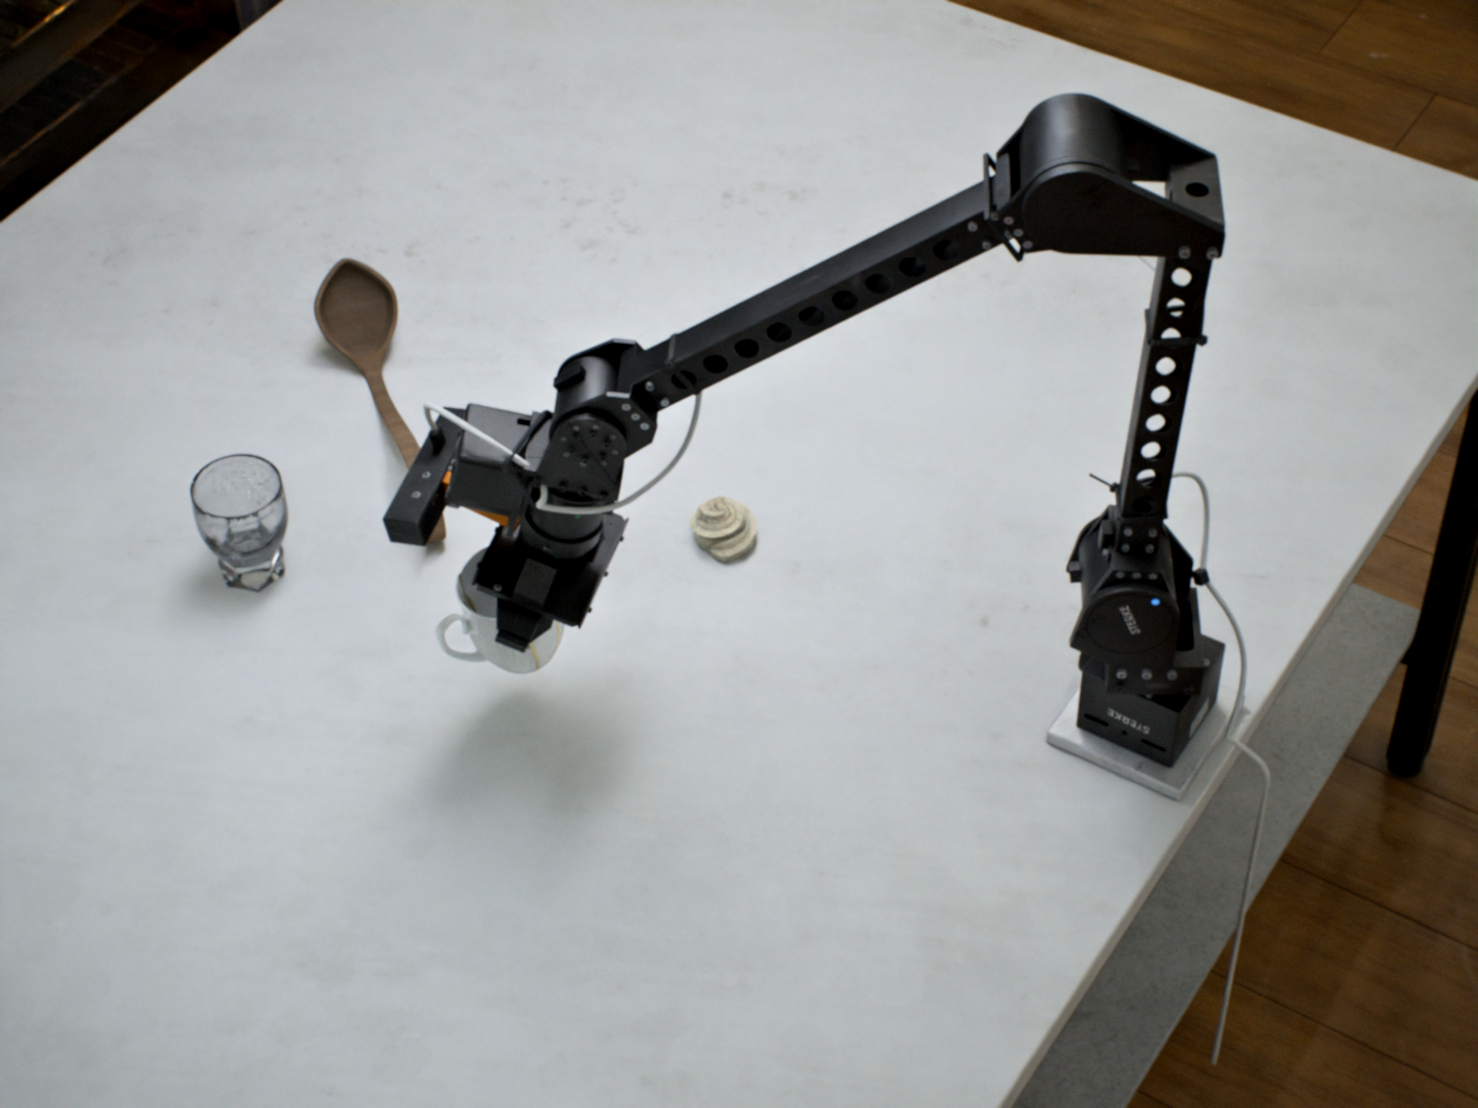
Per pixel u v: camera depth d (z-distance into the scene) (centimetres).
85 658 223.7
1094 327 250.0
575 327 251.3
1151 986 268.8
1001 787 212.5
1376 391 243.3
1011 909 204.3
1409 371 245.1
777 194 264.4
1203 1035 292.2
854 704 218.7
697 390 191.0
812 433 240.8
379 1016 198.7
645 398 191.9
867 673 221.0
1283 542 230.5
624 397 189.9
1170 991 268.4
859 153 268.6
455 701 219.7
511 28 284.4
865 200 263.5
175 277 257.3
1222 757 214.2
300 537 233.0
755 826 210.3
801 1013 198.2
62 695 220.9
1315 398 242.8
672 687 220.3
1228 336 248.8
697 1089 193.8
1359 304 251.6
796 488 236.0
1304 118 403.9
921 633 224.0
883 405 243.2
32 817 212.2
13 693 221.2
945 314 251.6
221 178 267.7
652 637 224.2
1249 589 226.8
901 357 247.6
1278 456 237.8
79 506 236.1
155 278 257.2
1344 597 304.8
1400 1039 291.4
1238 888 277.0
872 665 221.6
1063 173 172.4
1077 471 236.9
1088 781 212.8
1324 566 228.4
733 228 260.9
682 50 281.2
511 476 195.3
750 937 203.0
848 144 269.7
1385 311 250.8
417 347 249.7
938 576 228.4
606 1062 195.6
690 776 213.8
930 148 269.0
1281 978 297.1
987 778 213.2
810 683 220.4
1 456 240.6
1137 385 191.8
